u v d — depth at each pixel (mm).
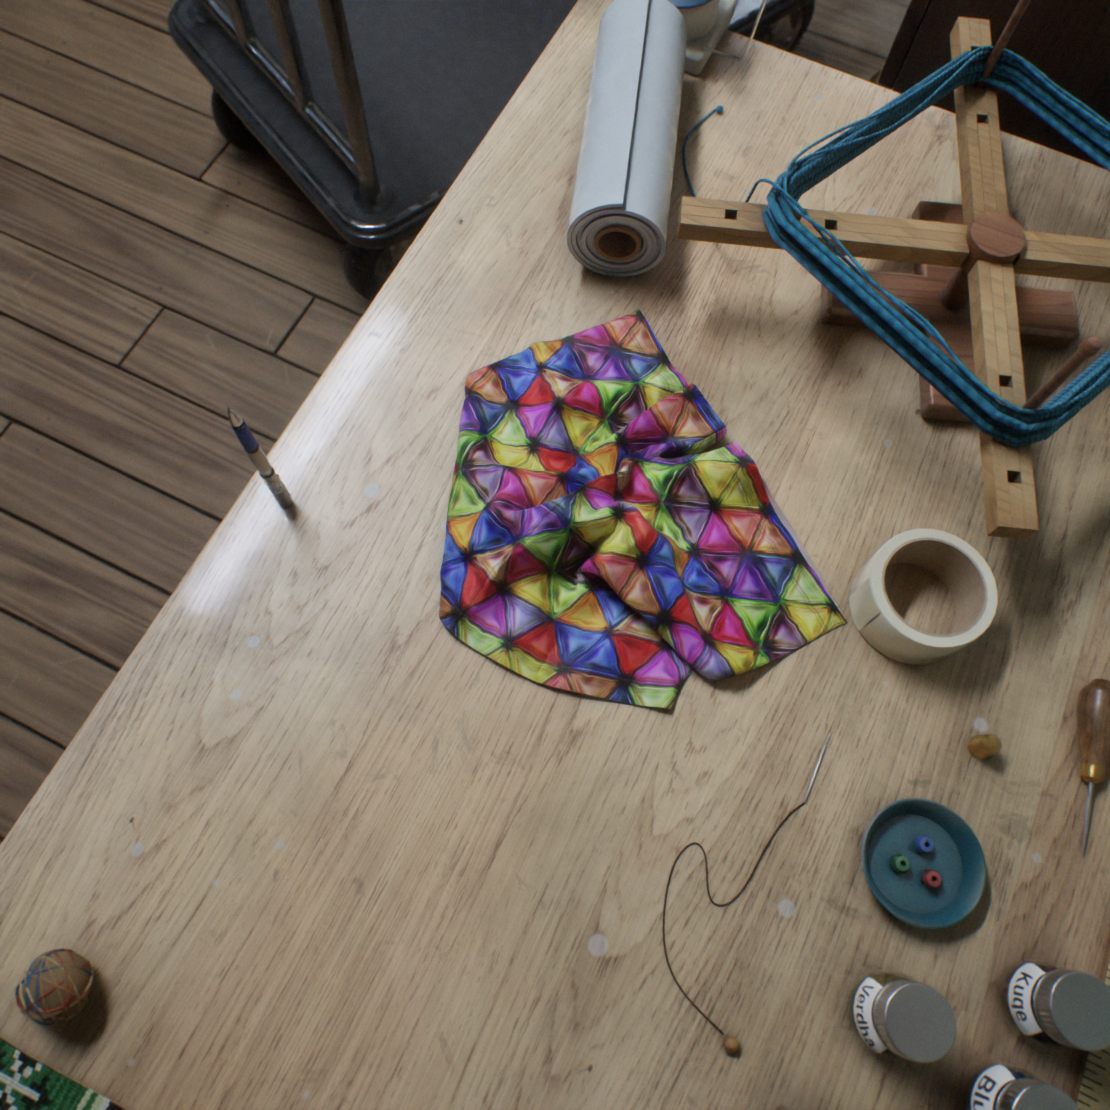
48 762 1420
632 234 763
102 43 1976
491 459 725
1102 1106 581
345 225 1472
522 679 680
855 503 742
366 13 1631
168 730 657
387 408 760
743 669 672
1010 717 682
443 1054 587
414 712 668
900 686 688
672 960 613
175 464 1615
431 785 649
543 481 708
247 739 656
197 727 658
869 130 734
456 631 683
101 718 658
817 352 795
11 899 612
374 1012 595
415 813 642
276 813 638
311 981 600
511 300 804
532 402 755
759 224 722
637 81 784
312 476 735
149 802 638
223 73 1566
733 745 667
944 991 611
